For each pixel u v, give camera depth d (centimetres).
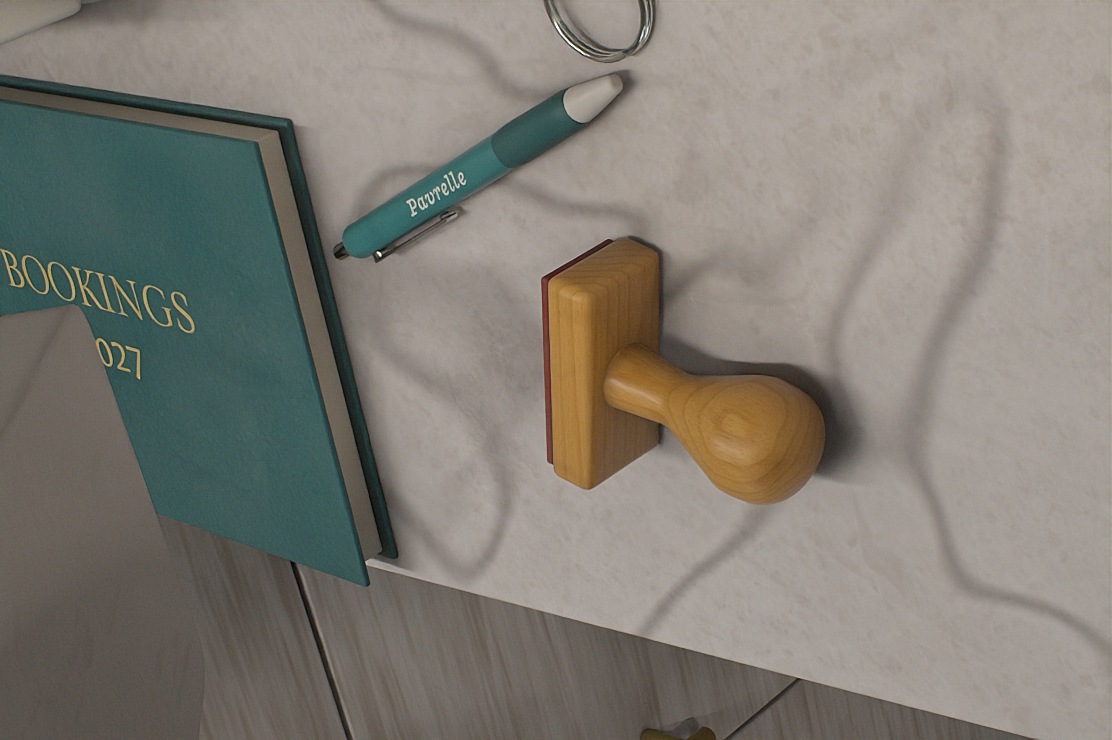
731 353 58.5
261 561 108.2
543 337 58.7
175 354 73.3
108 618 9.1
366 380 70.0
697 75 54.9
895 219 52.7
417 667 116.2
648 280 58.4
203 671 10.4
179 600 10.2
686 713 131.7
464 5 59.4
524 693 121.9
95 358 9.5
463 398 67.1
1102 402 51.0
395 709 115.4
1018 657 56.4
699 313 58.6
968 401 53.7
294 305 67.6
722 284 57.6
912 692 59.6
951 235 51.8
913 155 51.5
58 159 72.9
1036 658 56.0
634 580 65.4
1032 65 48.2
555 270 58.0
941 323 53.2
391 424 70.2
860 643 60.1
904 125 51.3
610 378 58.4
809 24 51.9
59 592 8.6
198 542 105.4
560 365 58.4
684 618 64.7
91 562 9.0
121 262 73.0
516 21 58.4
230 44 67.1
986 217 50.9
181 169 68.3
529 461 66.3
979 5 48.4
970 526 55.5
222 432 73.5
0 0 64.9
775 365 57.6
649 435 61.1
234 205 67.3
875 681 60.4
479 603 118.7
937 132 50.8
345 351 69.9
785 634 62.0
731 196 56.0
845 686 61.3
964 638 57.4
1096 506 52.5
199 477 75.8
